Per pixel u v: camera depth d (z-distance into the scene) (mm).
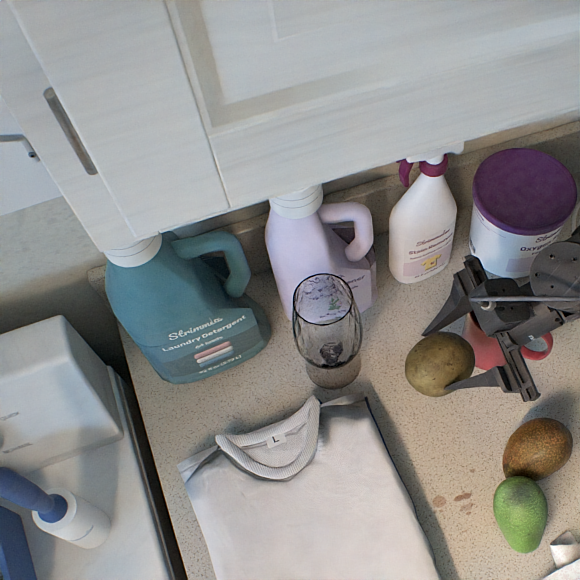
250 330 850
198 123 321
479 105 387
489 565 815
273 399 891
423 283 966
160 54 281
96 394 792
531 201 875
